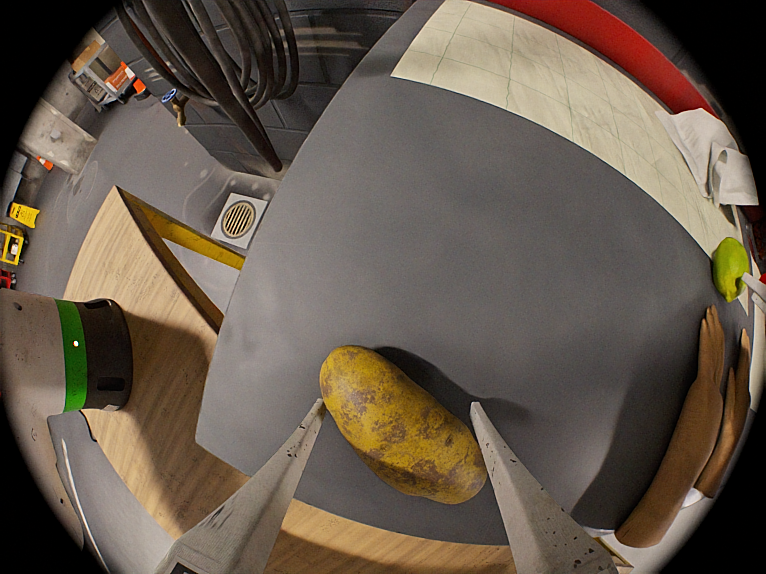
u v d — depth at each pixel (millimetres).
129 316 218
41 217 1351
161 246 264
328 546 178
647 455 108
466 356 127
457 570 167
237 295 136
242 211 1102
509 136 145
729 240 90
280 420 126
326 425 125
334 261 136
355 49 358
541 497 52
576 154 142
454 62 156
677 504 61
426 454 89
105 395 170
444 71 154
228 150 916
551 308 129
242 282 137
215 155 989
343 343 130
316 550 177
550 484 113
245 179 1124
